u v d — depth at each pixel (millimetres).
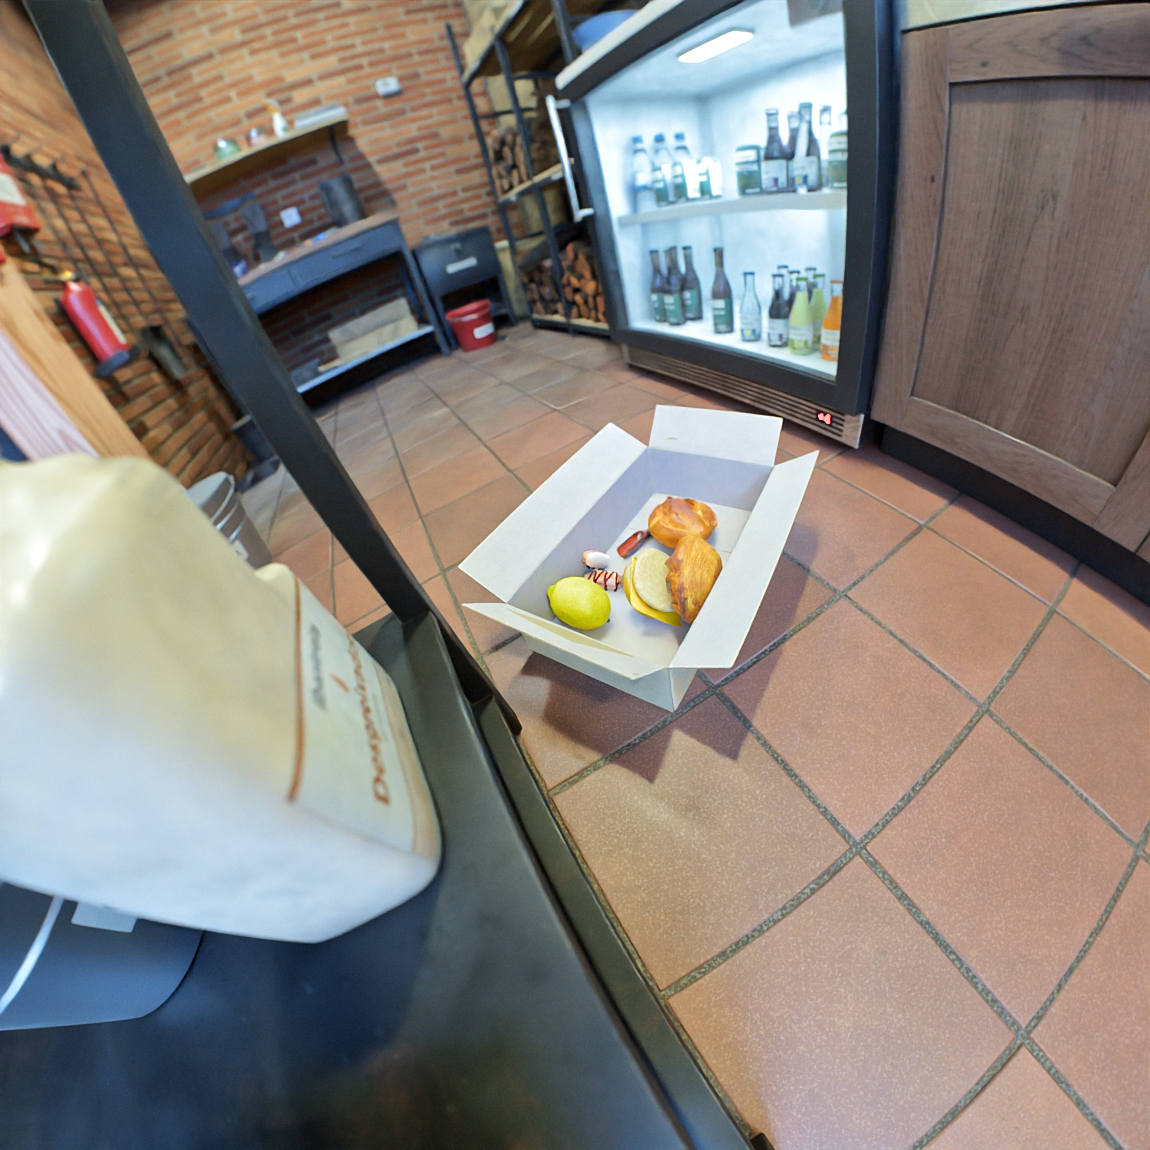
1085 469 389
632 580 579
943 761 385
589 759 495
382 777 191
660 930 351
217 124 1210
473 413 1399
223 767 103
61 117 666
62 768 64
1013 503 562
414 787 220
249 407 205
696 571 502
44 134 590
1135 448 316
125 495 101
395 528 973
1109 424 335
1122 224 214
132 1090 114
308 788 135
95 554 80
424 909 196
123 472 107
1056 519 499
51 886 73
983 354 450
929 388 559
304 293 1879
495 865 208
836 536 649
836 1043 243
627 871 398
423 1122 119
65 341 722
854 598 561
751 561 480
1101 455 361
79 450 758
